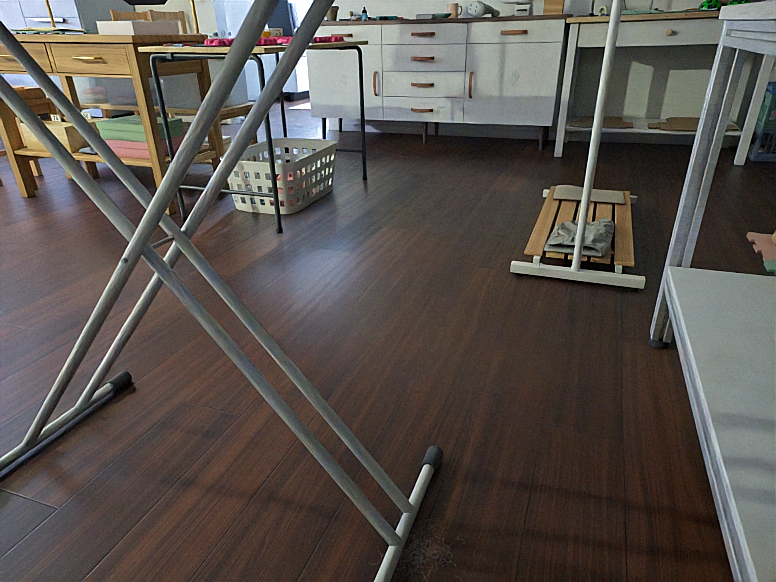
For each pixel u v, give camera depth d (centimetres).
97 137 83.9
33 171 325.8
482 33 348.9
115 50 228.0
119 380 130.5
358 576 85.6
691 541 90.7
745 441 78.0
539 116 357.0
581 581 84.4
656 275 184.4
